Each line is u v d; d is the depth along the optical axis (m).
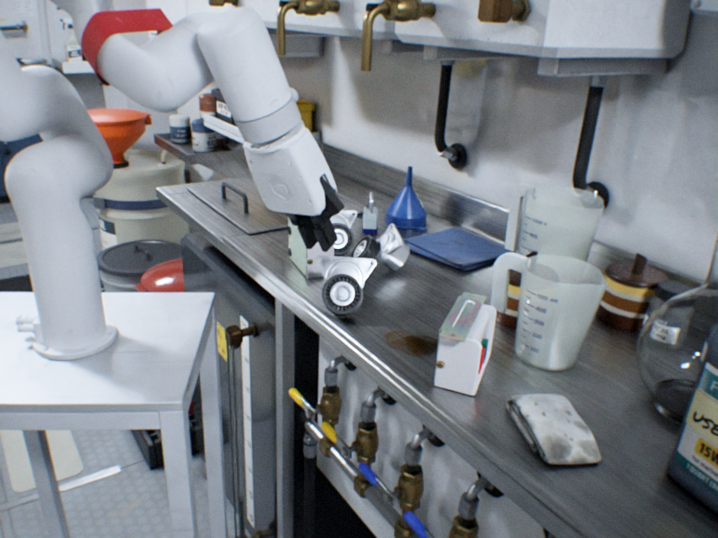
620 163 0.951
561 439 0.614
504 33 0.723
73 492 1.688
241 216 1.259
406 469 0.830
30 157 0.805
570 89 1.000
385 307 0.911
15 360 0.905
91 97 4.309
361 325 0.857
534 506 0.566
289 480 1.167
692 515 0.543
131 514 1.624
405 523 0.864
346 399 1.032
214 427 1.224
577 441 0.614
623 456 0.620
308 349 1.133
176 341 0.970
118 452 1.846
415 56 1.304
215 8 1.580
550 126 1.048
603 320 0.892
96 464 1.795
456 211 1.264
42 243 0.850
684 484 0.569
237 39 0.627
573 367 0.774
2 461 1.784
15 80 0.799
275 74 0.666
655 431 0.659
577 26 0.682
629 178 0.943
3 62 0.789
